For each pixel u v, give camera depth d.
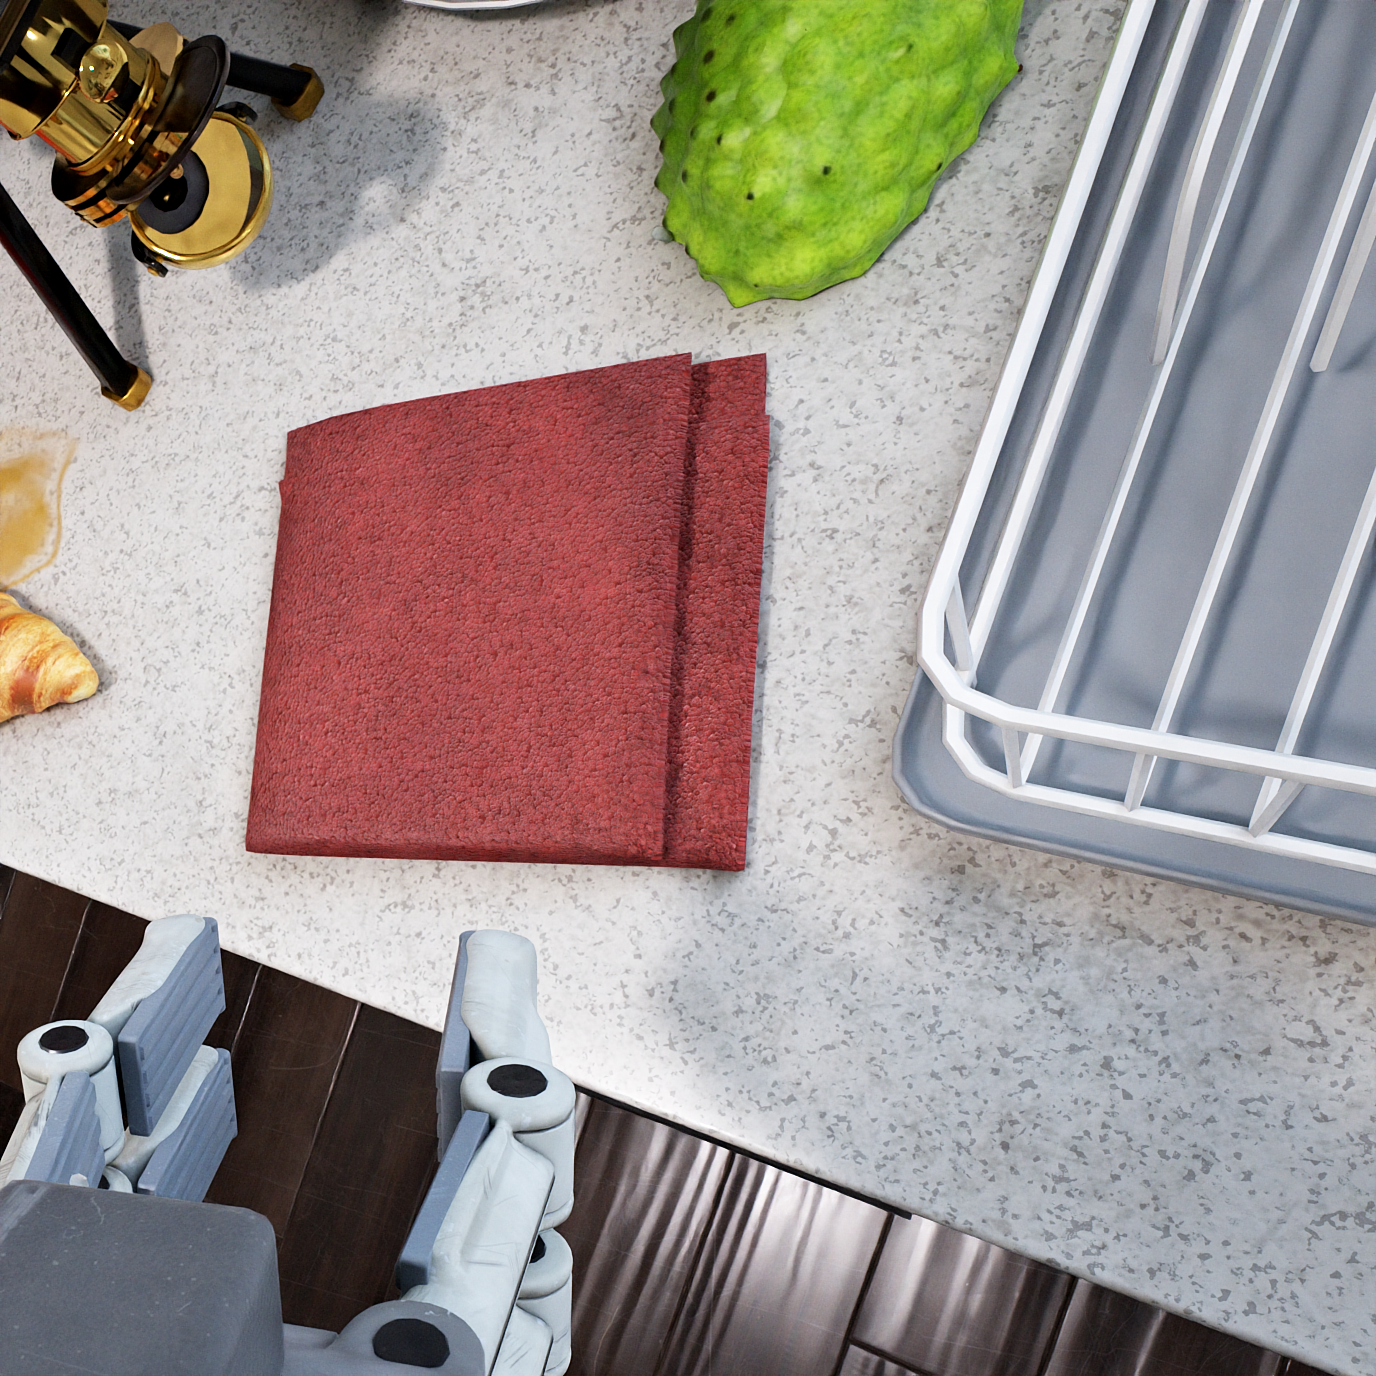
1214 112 0.292
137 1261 0.134
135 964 0.244
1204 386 0.357
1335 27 0.353
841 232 0.397
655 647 0.411
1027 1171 0.353
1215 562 0.332
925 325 0.400
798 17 0.385
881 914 0.382
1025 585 0.373
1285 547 0.341
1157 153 0.371
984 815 0.370
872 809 0.387
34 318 0.617
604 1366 1.237
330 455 0.495
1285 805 0.279
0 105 0.438
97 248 0.601
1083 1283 1.047
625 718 0.413
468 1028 0.210
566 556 0.433
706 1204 1.210
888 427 0.401
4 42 0.405
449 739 0.446
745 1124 0.393
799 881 0.395
